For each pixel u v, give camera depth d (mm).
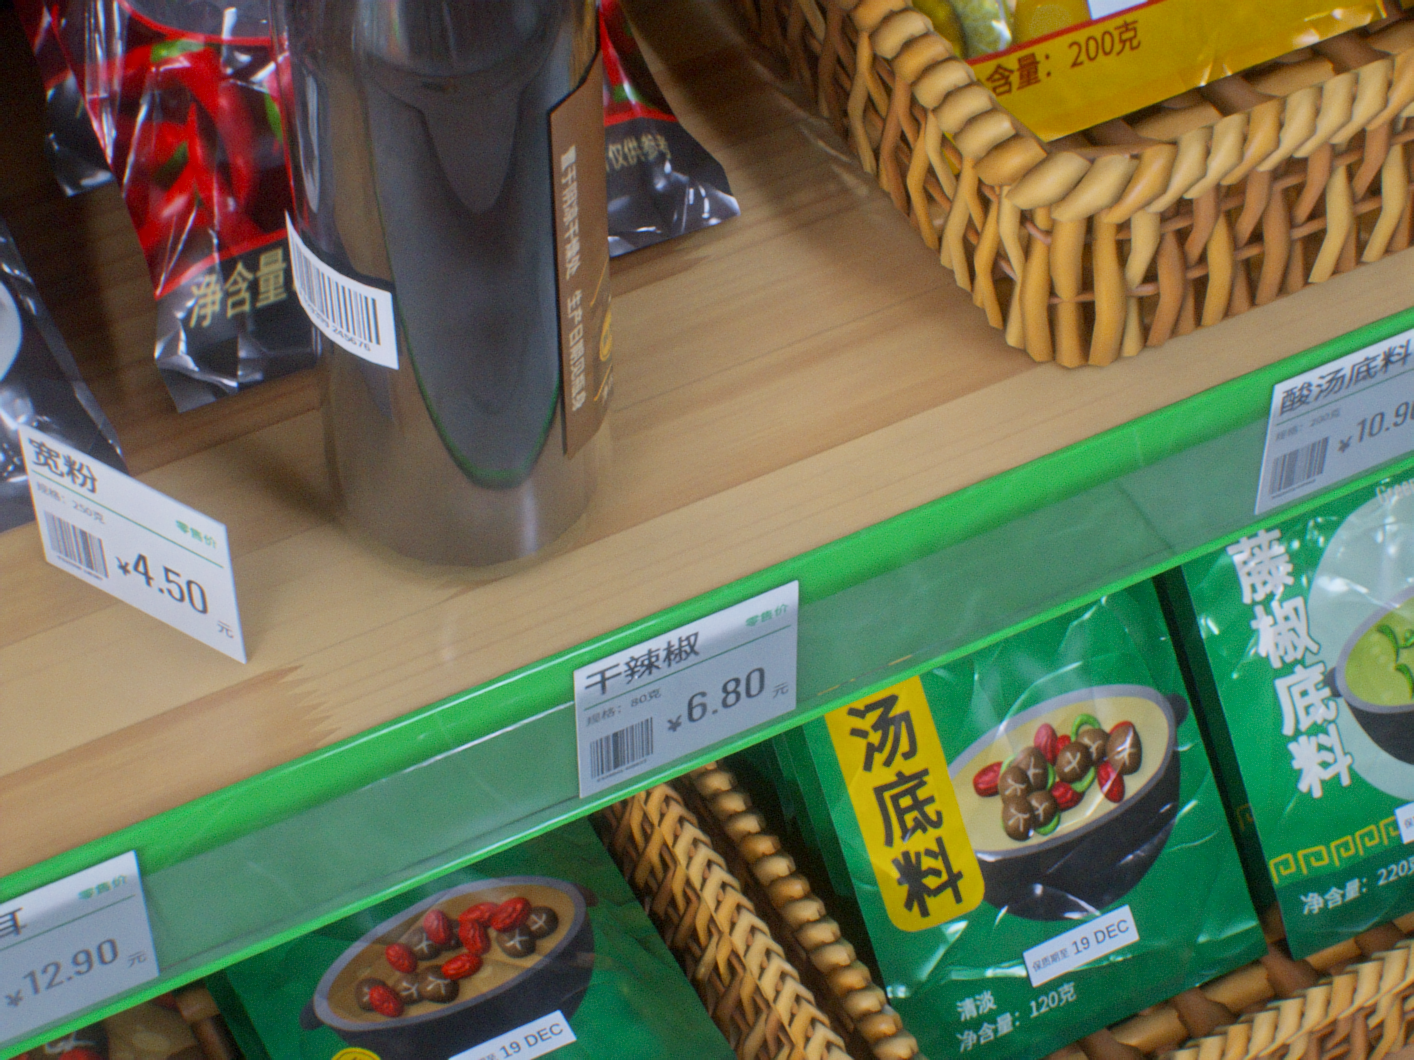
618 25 896
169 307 858
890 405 864
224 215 851
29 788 788
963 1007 1181
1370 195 907
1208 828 1217
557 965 1181
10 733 798
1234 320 883
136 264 894
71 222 904
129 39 856
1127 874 1202
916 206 884
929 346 877
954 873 1176
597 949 1186
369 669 810
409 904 1199
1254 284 886
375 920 1195
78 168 905
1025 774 1184
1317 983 1142
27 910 775
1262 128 822
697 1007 1184
